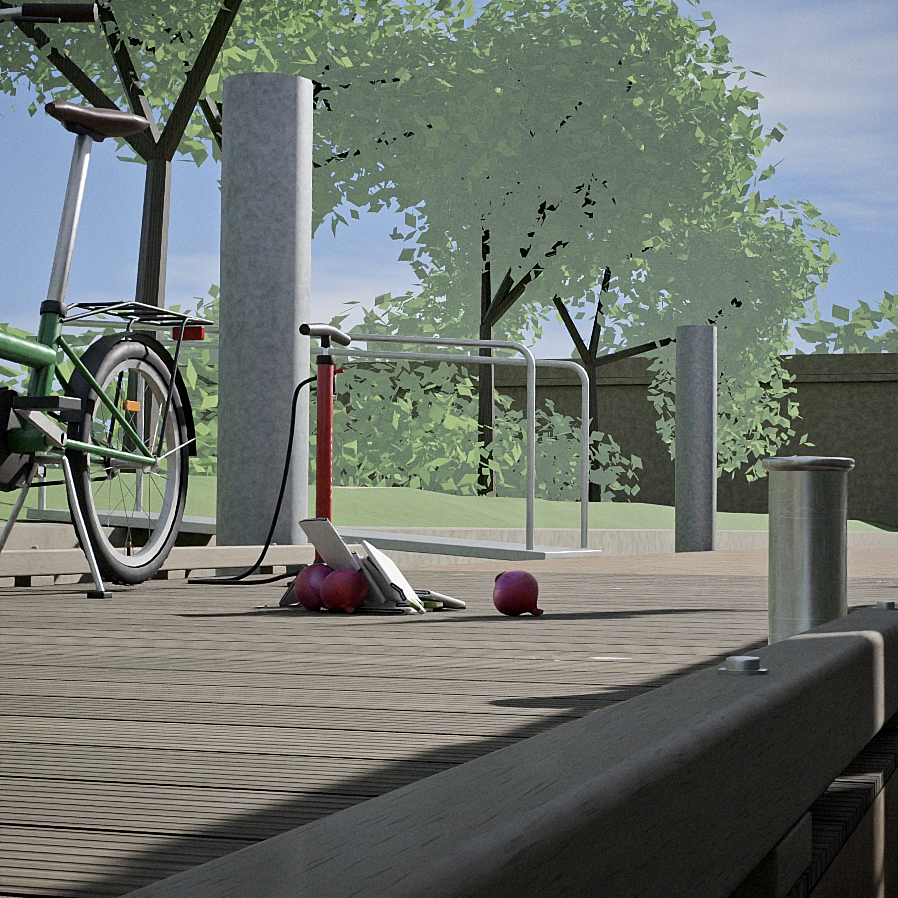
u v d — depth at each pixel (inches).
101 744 46.54
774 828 26.18
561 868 14.96
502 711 55.89
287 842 13.21
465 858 12.94
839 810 36.70
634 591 165.36
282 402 227.74
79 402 132.97
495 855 13.41
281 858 12.57
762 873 27.14
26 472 141.71
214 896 11.26
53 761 43.12
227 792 38.38
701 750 20.94
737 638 94.85
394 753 45.26
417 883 11.99
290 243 228.92
